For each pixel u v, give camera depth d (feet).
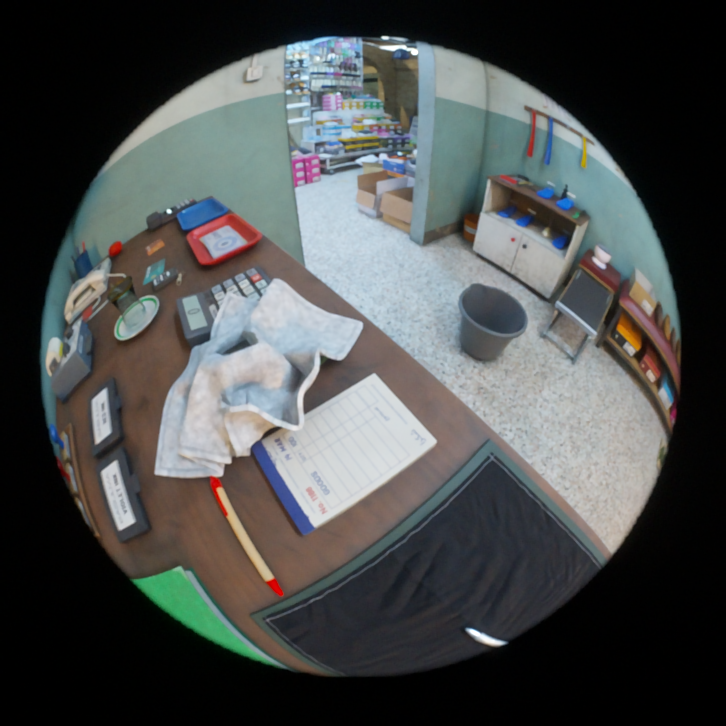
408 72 18.986
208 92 1.657
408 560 0.648
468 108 4.104
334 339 1.141
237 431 0.780
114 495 0.654
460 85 3.458
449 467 0.842
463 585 0.579
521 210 5.606
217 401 0.832
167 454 0.833
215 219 2.033
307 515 0.724
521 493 0.745
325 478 0.797
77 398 0.956
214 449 0.801
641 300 3.113
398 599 0.570
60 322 1.276
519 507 0.716
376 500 0.785
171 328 1.253
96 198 1.578
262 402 0.955
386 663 0.391
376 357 1.121
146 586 0.412
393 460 0.831
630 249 3.506
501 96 3.643
